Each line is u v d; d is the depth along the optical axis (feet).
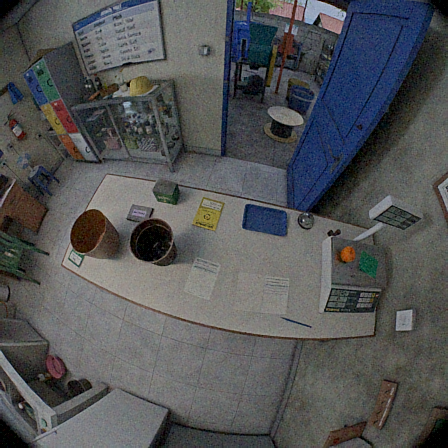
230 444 2.048
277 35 12.358
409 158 1.700
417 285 1.293
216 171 6.750
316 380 2.489
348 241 2.019
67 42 2.356
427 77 0.850
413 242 1.550
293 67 14.702
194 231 2.420
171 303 1.968
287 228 2.500
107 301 4.351
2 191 3.217
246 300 2.021
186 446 1.760
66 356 3.164
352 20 1.429
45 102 3.473
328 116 3.305
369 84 1.684
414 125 1.473
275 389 3.399
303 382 2.866
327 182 3.304
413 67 1.045
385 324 1.613
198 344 4.049
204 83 4.367
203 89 4.565
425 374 0.530
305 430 1.665
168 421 2.704
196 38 3.046
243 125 8.321
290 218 2.578
